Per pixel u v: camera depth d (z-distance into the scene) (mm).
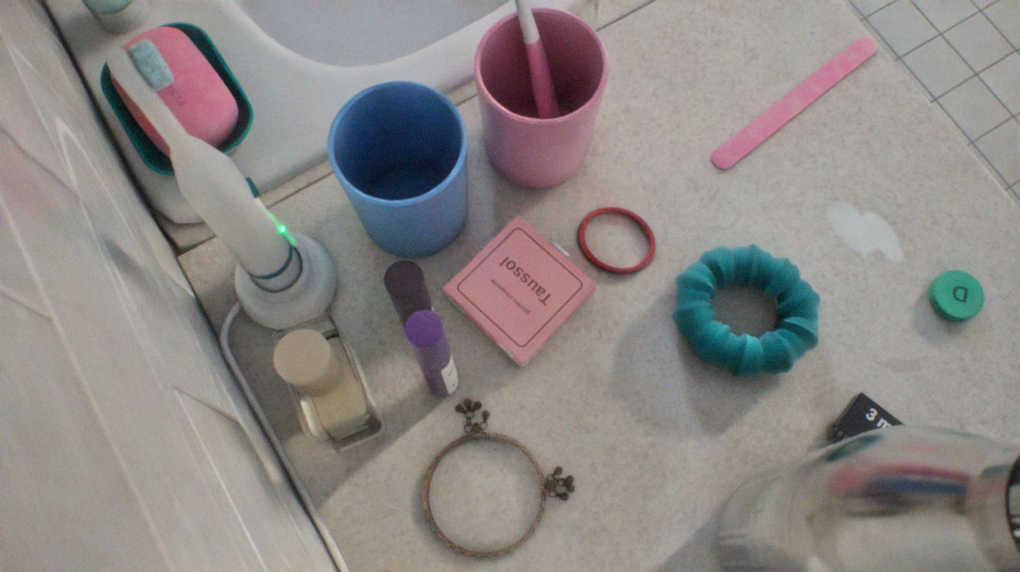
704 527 490
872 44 589
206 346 481
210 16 583
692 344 508
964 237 547
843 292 535
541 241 527
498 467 500
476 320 511
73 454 223
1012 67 1567
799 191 556
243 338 523
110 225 416
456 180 461
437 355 420
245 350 521
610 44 590
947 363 521
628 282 536
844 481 309
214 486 336
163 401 334
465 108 573
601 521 491
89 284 325
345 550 485
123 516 232
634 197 554
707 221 549
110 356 301
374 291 533
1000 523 230
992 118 1534
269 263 465
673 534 489
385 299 532
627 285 535
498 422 508
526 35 483
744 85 581
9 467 186
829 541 308
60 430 224
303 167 554
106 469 239
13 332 229
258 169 548
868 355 522
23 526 177
